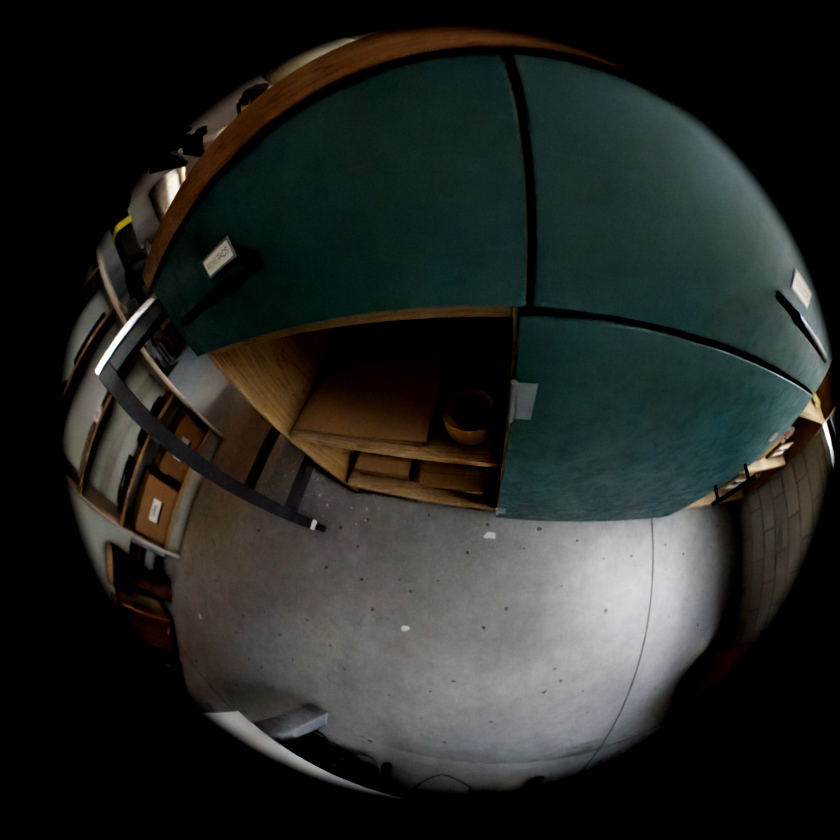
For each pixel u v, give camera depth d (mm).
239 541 701
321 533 722
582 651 369
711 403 144
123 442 428
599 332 137
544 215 89
